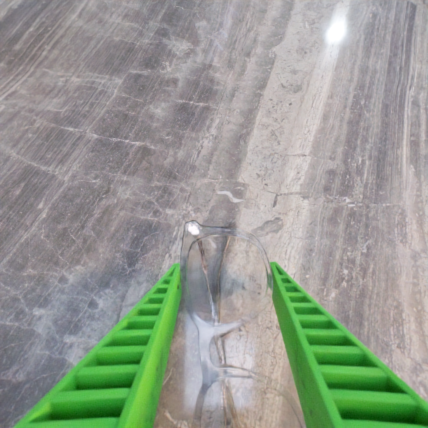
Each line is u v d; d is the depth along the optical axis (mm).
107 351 98
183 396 149
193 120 230
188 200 198
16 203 197
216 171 209
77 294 171
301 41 268
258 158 214
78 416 84
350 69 252
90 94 241
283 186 203
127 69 254
